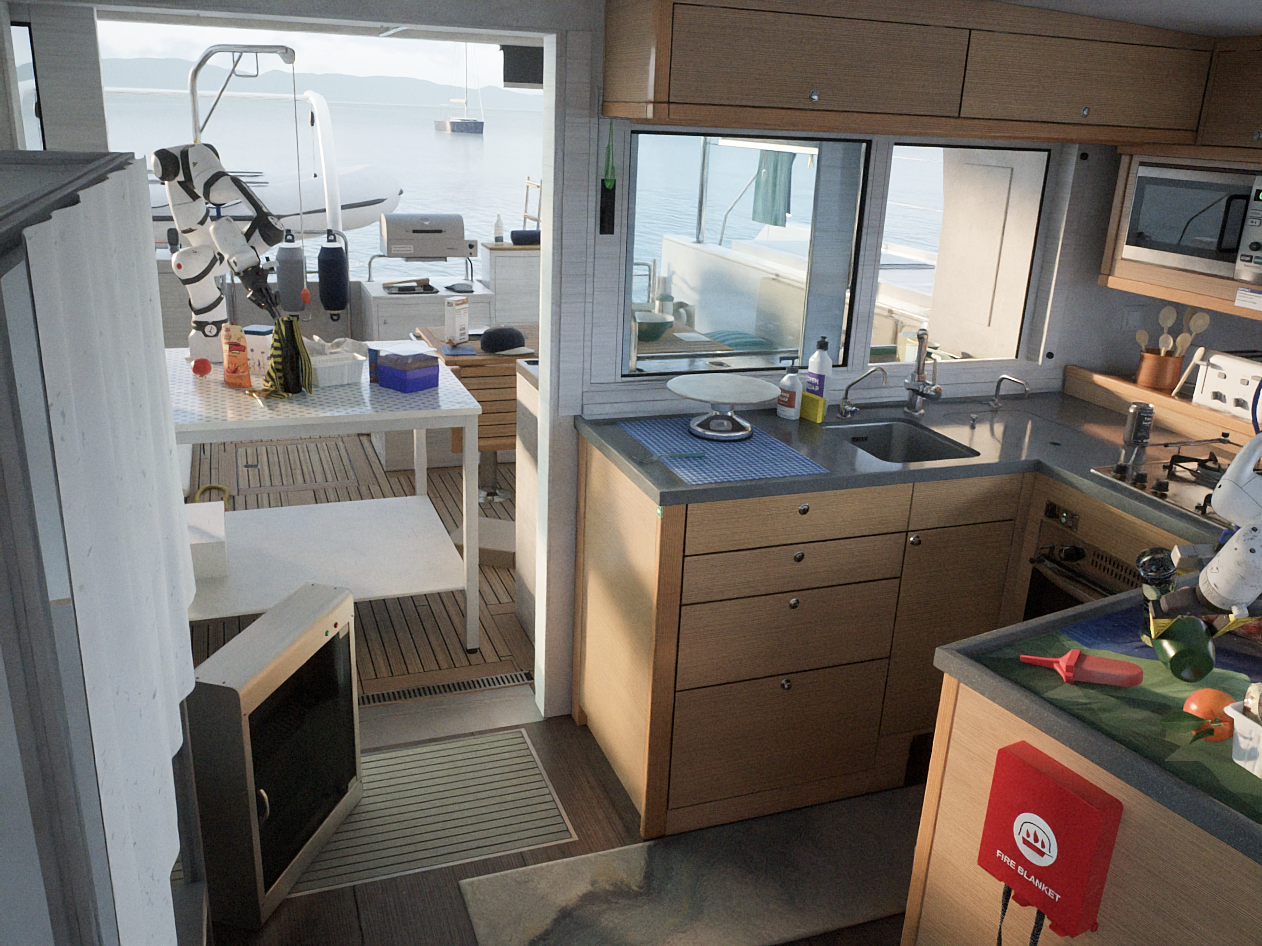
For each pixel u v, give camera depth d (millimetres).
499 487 5013
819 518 2485
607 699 2812
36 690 765
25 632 749
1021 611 2769
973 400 3250
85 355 889
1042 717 1500
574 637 3050
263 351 3431
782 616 2541
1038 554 2650
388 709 3130
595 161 2638
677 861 2542
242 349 3260
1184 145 2881
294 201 7330
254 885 2235
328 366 3329
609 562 2707
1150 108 2763
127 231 1302
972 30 2508
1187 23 2578
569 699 3141
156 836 1047
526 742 3008
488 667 3399
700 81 2316
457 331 4419
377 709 3128
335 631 2459
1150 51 2705
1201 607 1517
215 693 2093
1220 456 2790
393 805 2709
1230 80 2735
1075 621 1807
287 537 3748
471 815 2684
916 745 2917
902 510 2565
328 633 2415
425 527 3892
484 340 4413
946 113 2556
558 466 2882
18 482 710
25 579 731
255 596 3294
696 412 2978
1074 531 2565
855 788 2821
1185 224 2903
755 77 2357
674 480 2418
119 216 1271
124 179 1293
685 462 2544
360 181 7677
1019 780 1508
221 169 3313
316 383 3346
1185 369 3412
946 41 2493
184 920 1985
